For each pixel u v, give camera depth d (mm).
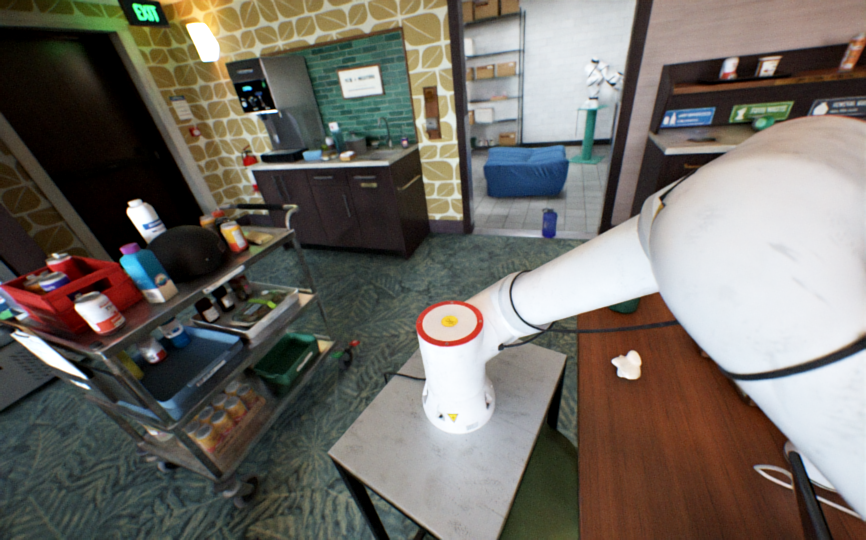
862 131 241
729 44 1981
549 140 5996
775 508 428
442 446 582
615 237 372
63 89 2877
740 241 182
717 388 583
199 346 1365
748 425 522
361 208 2846
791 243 171
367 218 2885
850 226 172
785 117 2052
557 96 5584
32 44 2690
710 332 197
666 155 1928
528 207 3710
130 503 1415
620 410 569
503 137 5764
